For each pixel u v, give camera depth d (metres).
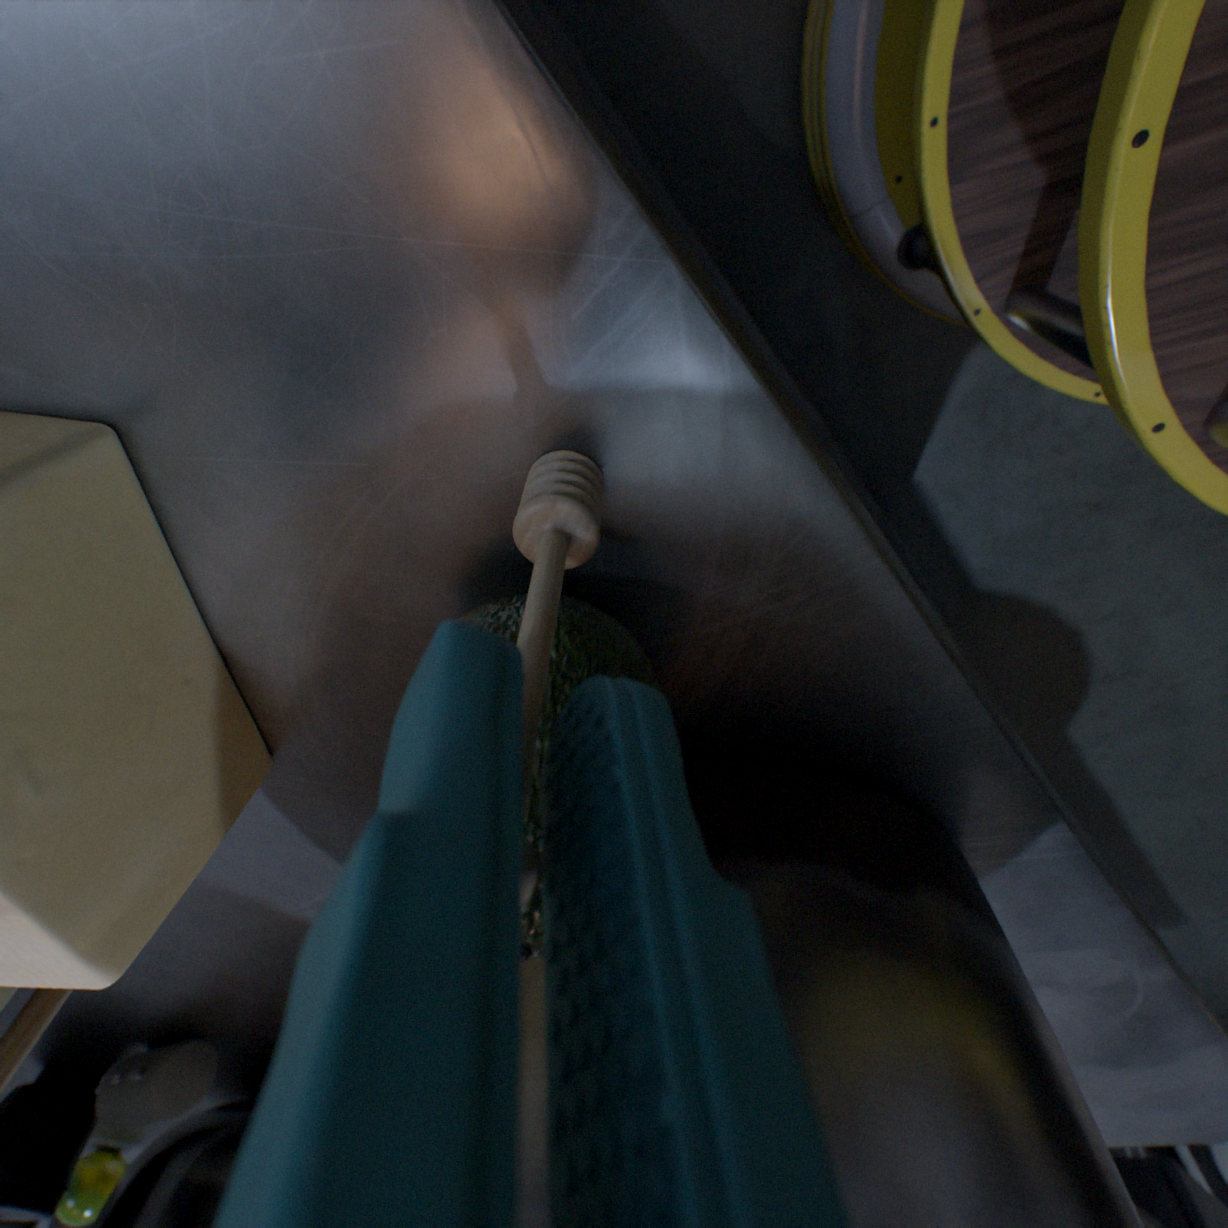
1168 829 1.717
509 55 0.111
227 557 0.187
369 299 0.138
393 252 0.132
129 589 0.171
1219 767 1.541
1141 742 1.500
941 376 0.981
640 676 0.153
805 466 0.158
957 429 1.034
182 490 0.172
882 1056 0.155
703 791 0.211
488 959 0.051
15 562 0.140
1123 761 1.548
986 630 1.305
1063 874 0.274
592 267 0.132
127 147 0.123
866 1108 0.146
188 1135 0.518
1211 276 0.290
